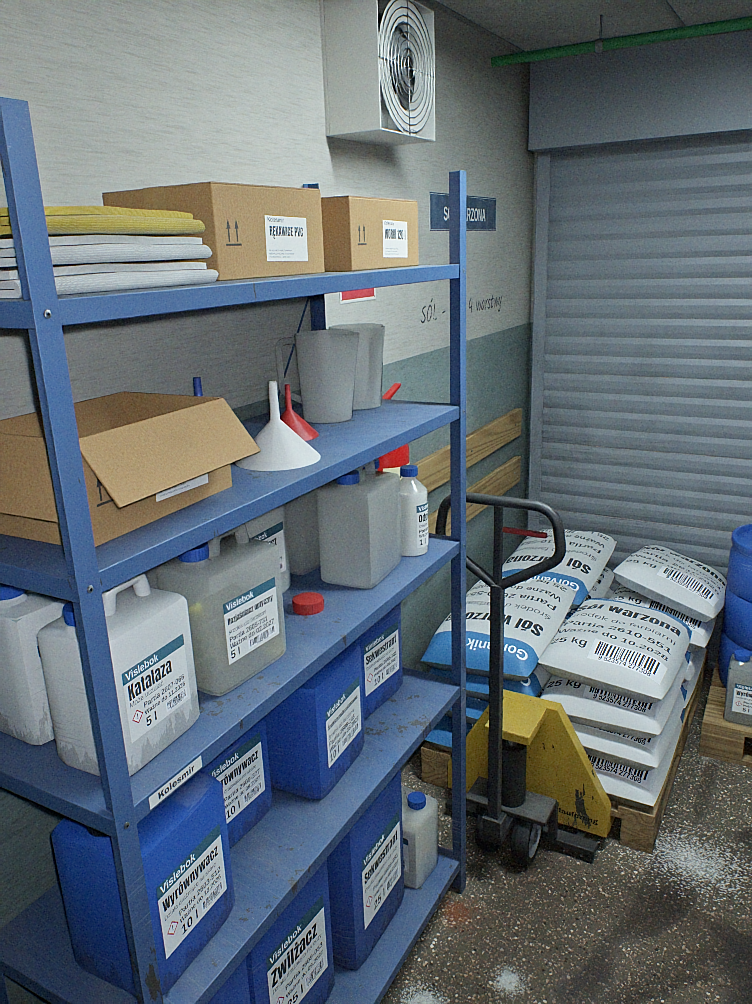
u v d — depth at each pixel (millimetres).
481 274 3022
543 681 2649
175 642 1203
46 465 1032
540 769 2525
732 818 2625
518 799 2412
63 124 1351
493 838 2334
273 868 1541
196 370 1710
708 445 3308
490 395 3256
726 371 3204
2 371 1306
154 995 1173
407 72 2128
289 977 1739
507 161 3115
